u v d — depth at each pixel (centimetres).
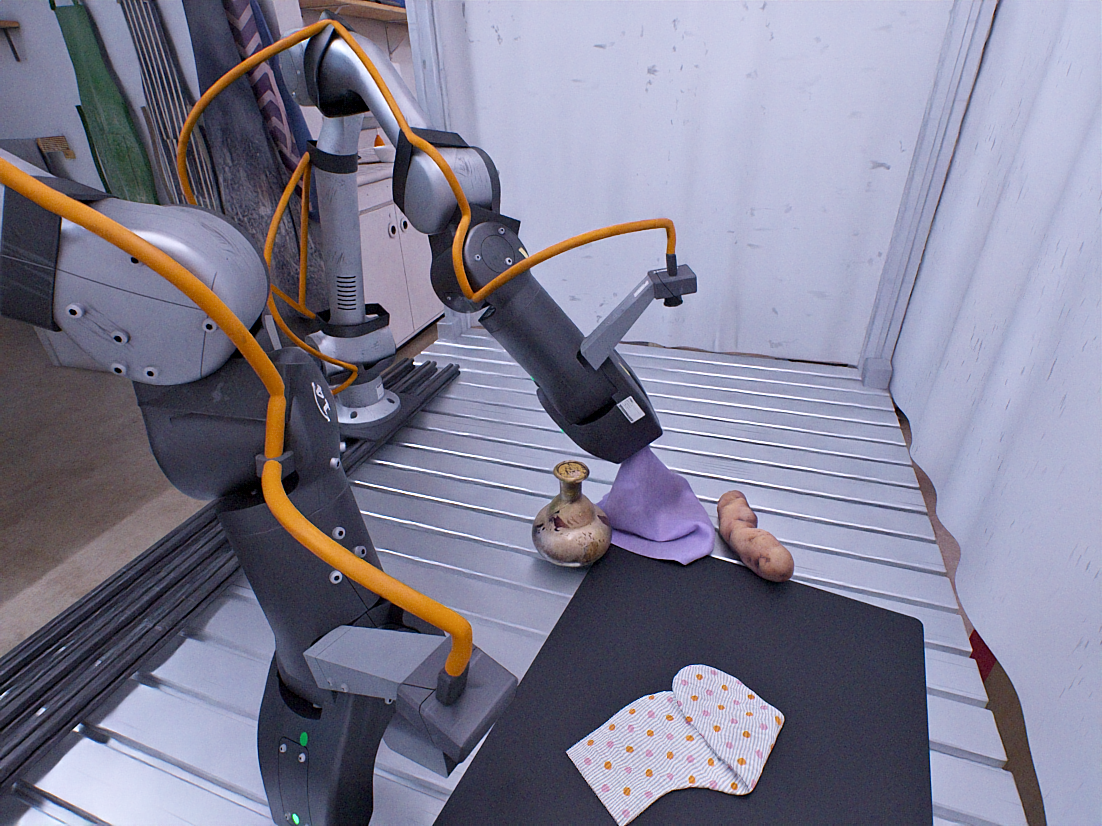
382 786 42.7
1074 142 50.7
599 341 51.2
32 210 20.7
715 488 72.3
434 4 94.0
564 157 101.2
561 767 43.2
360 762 29.8
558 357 52.4
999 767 43.6
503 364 106.6
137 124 212.4
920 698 47.0
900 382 88.4
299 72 55.2
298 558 28.7
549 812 40.6
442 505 71.2
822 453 79.0
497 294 48.6
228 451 26.7
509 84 99.0
